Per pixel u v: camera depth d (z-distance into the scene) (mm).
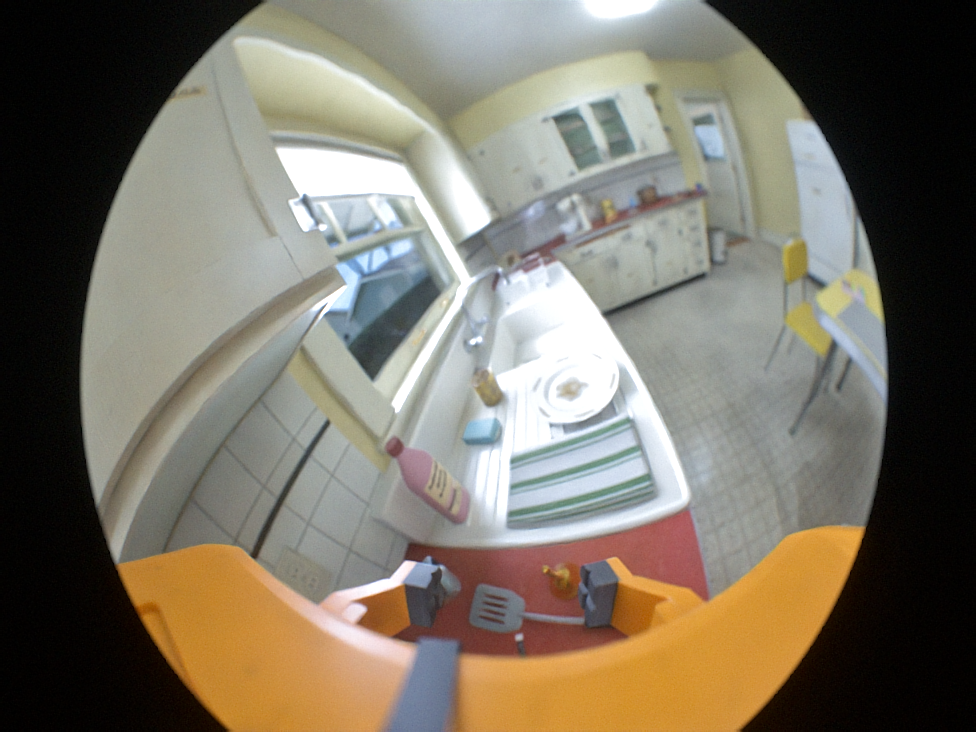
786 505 315
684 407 1117
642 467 335
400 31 326
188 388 62
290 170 381
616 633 176
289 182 136
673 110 989
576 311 883
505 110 1414
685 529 220
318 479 353
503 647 233
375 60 454
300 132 364
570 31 492
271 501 251
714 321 1315
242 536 178
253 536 196
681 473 279
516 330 1320
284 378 342
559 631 220
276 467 282
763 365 787
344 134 578
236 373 105
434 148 1093
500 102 1362
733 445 741
